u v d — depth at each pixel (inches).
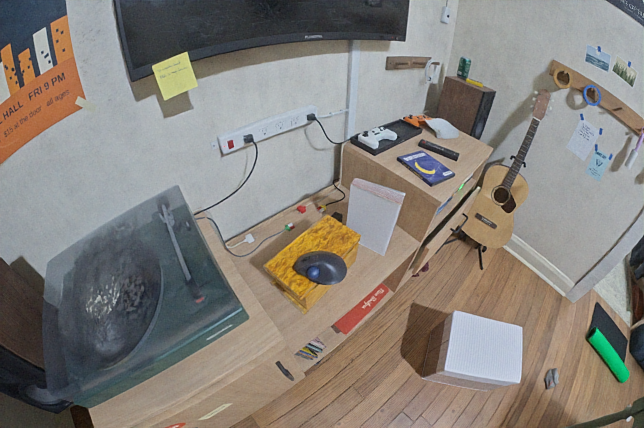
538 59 28.79
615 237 25.86
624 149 19.65
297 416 29.88
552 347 32.24
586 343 29.40
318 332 22.64
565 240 38.60
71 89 10.48
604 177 25.91
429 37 36.30
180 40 13.05
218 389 12.77
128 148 17.30
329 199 37.37
